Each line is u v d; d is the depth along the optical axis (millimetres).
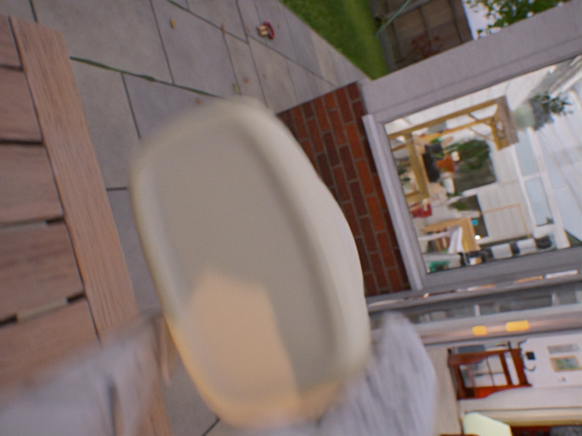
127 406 80
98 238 363
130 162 1429
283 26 3324
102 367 78
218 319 83
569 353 6419
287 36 3348
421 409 68
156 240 86
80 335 324
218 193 85
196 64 1986
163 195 87
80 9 1407
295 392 79
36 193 323
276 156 82
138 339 89
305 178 85
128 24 1612
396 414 66
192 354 83
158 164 88
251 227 83
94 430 71
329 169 2480
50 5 1299
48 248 320
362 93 2381
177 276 86
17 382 276
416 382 74
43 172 332
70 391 71
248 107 88
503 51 2063
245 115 84
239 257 83
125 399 79
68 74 380
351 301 80
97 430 72
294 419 1937
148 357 90
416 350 85
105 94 1408
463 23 8559
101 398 73
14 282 291
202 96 1958
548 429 5915
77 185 358
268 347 81
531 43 2010
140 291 1320
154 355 93
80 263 341
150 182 88
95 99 1362
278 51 3064
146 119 1561
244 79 2412
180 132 86
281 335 81
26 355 285
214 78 2106
